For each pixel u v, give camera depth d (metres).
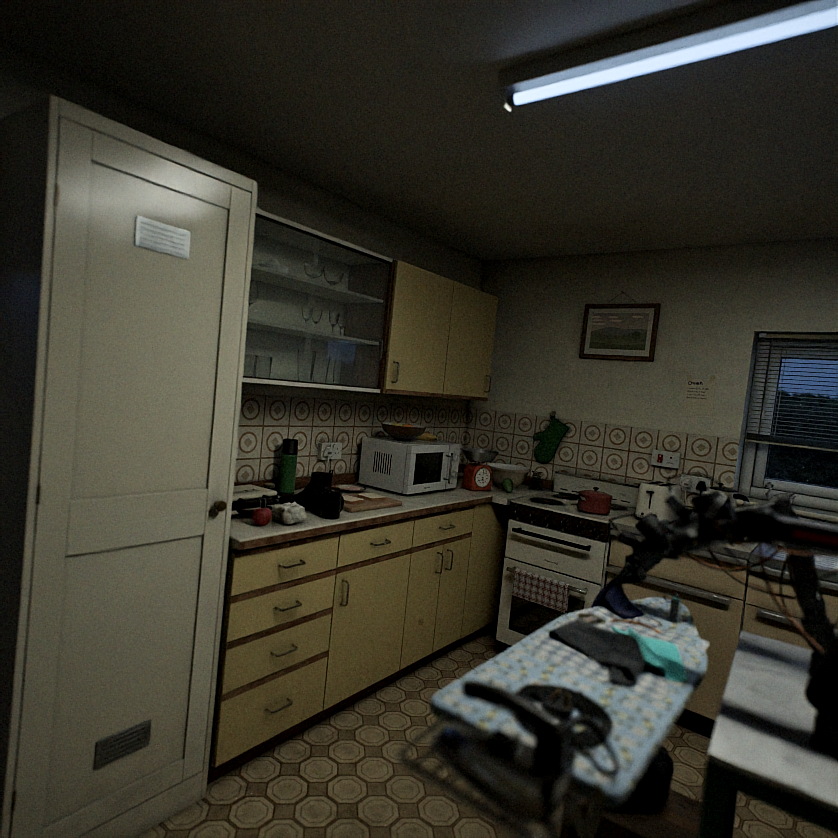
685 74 1.609
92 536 1.616
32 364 1.477
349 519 2.387
